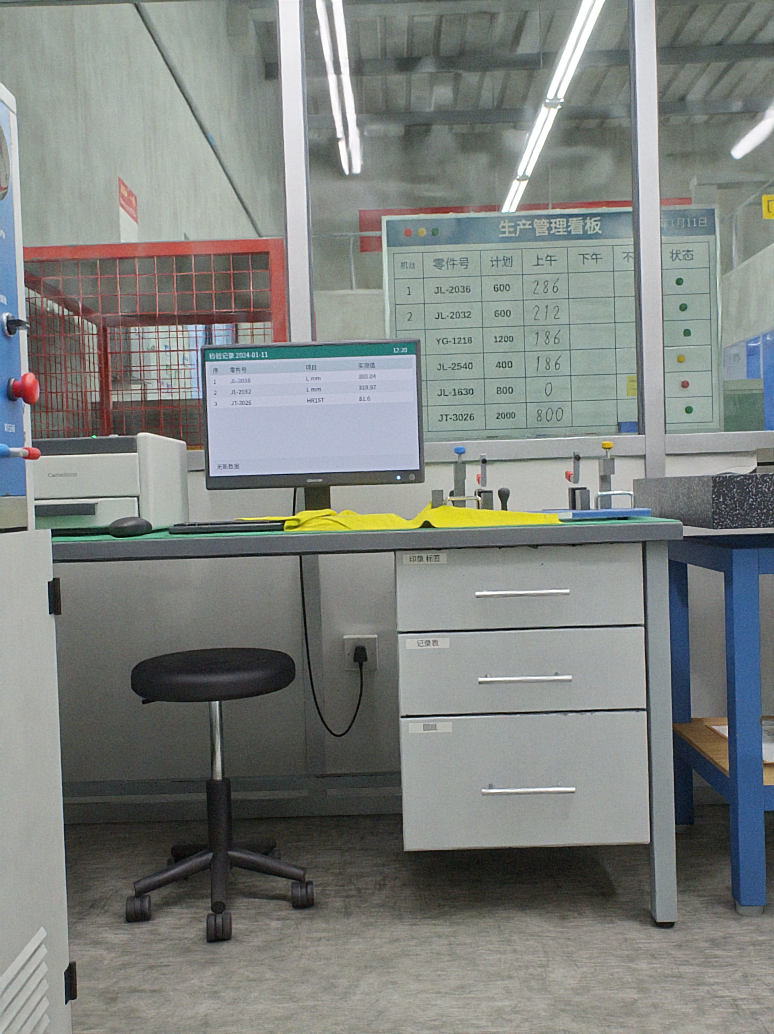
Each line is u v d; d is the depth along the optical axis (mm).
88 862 2256
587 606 1808
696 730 2232
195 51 5945
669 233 3582
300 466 2218
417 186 11540
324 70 9481
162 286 3099
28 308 3050
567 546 1805
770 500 1789
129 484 1983
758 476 1788
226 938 1828
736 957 1708
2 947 1111
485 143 11519
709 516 1810
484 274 3592
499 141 11517
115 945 1832
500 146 11519
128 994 1650
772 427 6351
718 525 1791
